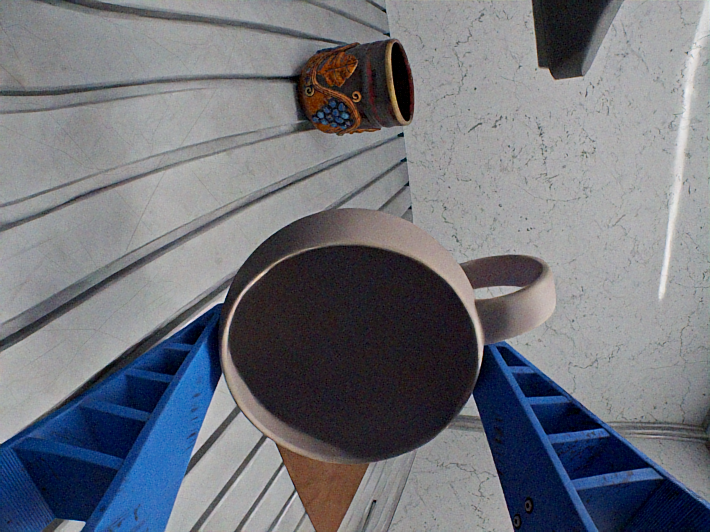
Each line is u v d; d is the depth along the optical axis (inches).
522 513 3.15
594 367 28.10
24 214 5.37
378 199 21.65
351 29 17.63
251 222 11.25
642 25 17.48
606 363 27.53
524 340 29.62
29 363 5.10
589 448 3.25
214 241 9.80
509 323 4.31
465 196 26.75
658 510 2.68
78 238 6.10
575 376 29.11
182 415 3.59
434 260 4.16
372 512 22.17
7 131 4.70
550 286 4.41
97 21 5.84
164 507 2.94
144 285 7.69
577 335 27.65
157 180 7.91
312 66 12.44
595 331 26.90
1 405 4.68
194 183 9.02
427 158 26.61
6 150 4.71
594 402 29.35
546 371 29.98
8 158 4.74
